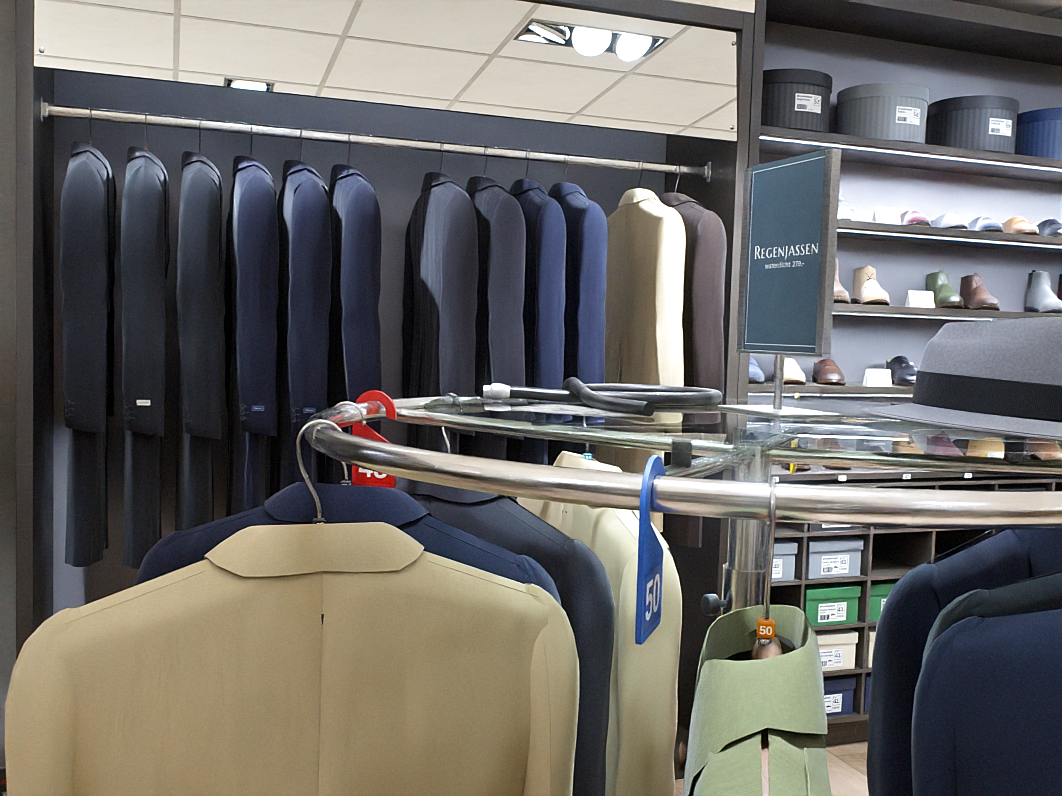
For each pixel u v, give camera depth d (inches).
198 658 35.85
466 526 53.80
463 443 120.06
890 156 144.65
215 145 120.78
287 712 37.00
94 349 97.56
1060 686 35.04
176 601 35.72
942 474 140.60
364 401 50.69
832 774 130.64
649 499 26.44
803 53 146.47
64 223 95.70
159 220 98.43
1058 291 162.76
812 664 24.36
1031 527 26.12
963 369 38.93
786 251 44.22
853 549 137.22
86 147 101.97
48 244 110.58
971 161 146.48
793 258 43.77
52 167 113.70
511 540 51.79
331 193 114.16
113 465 119.57
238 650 36.30
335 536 37.35
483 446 114.04
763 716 22.86
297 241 102.45
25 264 97.96
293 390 103.54
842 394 152.92
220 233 106.04
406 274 125.98
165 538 49.13
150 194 97.70
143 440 100.53
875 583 139.83
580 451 116.17
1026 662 35.80
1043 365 37.53
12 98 113.95
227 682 36.23
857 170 150.95
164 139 118.87
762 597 44.08
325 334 104.52
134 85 117.38
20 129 96.98
